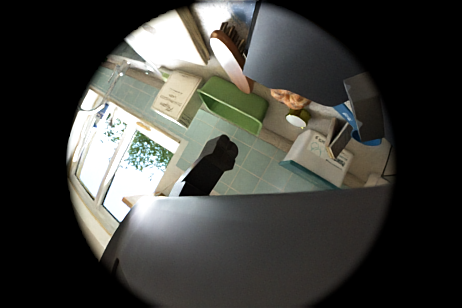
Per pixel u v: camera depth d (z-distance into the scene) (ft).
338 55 0.337
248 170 2.044
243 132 2.104
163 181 2.286
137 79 2.538
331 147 0.927
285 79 0.566
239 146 2.096
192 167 0.280
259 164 2.024
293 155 1.352
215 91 1.308
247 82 0.957
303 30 0.328
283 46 0.419
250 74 0.660
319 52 0.368
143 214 0.236
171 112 1.560
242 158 2.073
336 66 0.376
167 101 1.600
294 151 1.394
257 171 2.021
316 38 0.329
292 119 1.150
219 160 0.277
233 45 0.731
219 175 0.307
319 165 1.282
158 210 0.198
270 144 2.022
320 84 0.484
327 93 0.504
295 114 1.105
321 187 1.527
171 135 2.283
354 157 1.333
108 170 3.018
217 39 0.691
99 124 2.908
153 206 0.223
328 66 0.395
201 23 0.771
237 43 0.776
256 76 0.651
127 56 2.047
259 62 0.551
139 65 2.148
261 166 2.017
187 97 1.531
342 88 0.439
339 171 1.268
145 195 1.894
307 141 1.304
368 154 1.123
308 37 0.341
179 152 2.280
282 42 0.406
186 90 1.548
